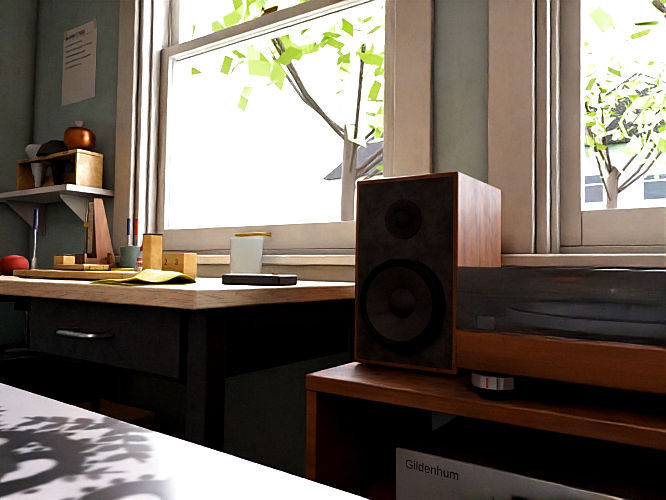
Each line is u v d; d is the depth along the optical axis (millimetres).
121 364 843
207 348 754
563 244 1059
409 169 1166
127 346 836
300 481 163
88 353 894
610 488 573
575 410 582
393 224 805
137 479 163
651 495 557
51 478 163
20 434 205
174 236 1713
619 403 616
